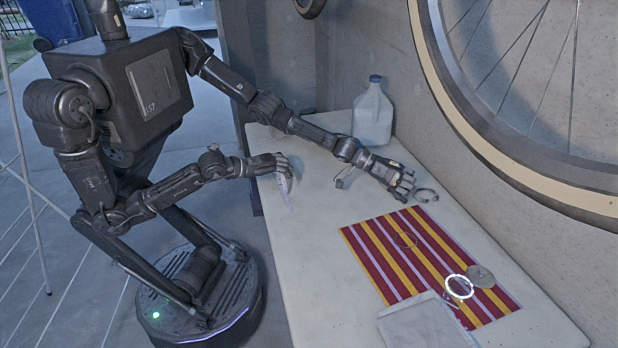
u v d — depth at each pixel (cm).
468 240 91.2
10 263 182.8
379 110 126.2
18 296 165.8
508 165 39.8
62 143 67.7
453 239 91.1
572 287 72.8
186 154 269.3
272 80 245.7
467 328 70.7
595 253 66.5
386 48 136.2
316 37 231.8
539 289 78.4
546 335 69.6
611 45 57.5
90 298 163.8
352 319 73.5
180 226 140.5
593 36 60.0
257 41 227.0
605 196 29.8
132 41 78.7
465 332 69.4
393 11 125.8
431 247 89.0
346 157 95.6
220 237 145.4
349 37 172.9
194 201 221.5
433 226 95.3
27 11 478.3
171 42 89.1
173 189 85.7
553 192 34.5
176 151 273.4
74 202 223.8
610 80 58.6
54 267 179.9
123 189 104.6
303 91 257.1
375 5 139.0
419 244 90.0
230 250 154.0
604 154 61.7
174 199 88.3
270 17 220.3
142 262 118.1
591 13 59.7
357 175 116.6
